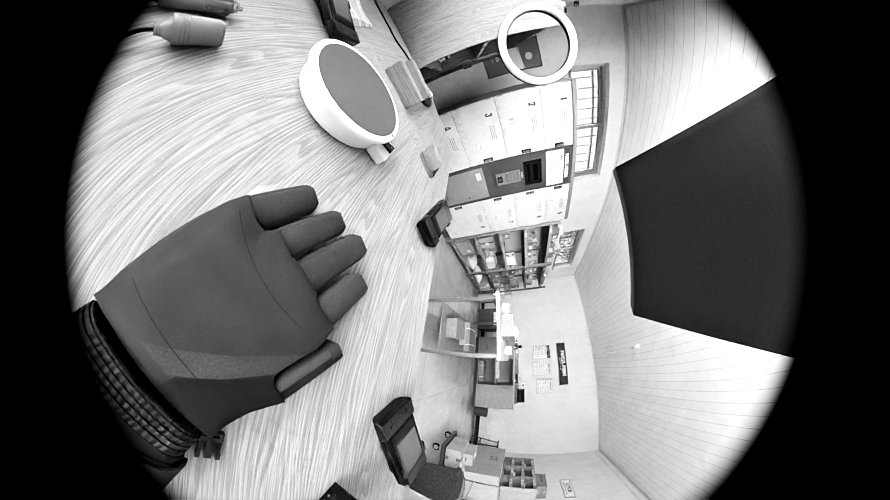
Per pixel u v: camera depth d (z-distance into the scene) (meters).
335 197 0.162
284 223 0.109
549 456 1.566
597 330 2.558
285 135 0.108
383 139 0.193
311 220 0.117
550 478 0.982
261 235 0.076
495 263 3.129
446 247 2.745
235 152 0.070
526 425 2.280
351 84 0.141
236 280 0.056
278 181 0.105
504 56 0.354
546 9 0.205
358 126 0.152
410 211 0.308
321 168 0.147
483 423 2.644
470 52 0.907
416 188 0.345
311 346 0.090
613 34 0.550
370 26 0.227
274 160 0.101
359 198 0.195
